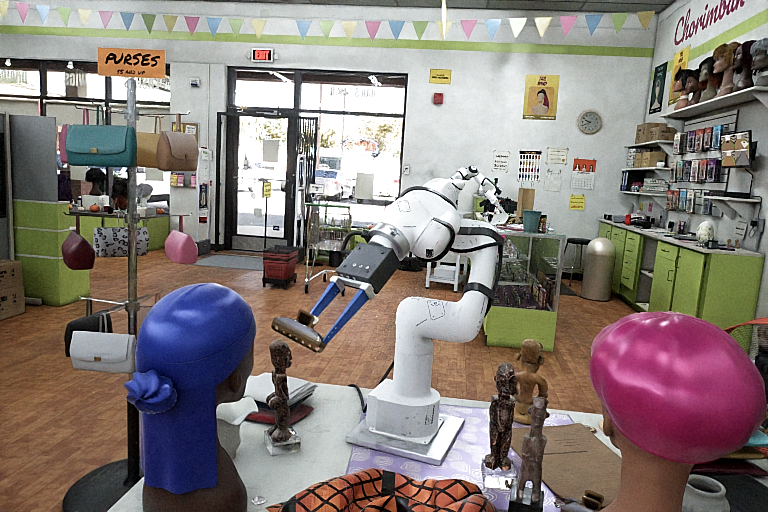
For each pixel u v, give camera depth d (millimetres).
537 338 4431
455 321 1066
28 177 4689
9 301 4402
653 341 678
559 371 3978
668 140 6253
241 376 832
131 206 2042
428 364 1121
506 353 4313
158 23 8073
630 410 668
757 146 4553
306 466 1017
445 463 1058
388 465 1037
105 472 2290
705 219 5386
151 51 1963
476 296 1080
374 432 1127
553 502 951
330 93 7997
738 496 951
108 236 2161
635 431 679
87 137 1826
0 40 8424
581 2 6965
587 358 4318
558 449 1134
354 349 4175
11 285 4414
